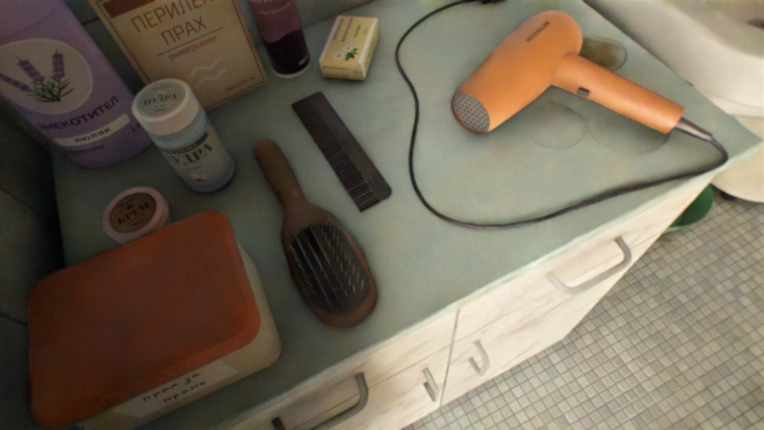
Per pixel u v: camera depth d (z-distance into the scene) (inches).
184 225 14.15
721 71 20.02
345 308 15.06
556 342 44.94
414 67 21.76
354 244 16.60
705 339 43.69
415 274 16.30
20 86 16.22
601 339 44.66
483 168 18.36
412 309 15.65
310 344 15.38
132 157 20.61
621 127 18.70
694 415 40.53
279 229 17.85
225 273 13.14
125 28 17.09
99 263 13.75
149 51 18.18
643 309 45.73
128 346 12.30
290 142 20.12
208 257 13.47
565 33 18.29
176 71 19.38
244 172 19.50
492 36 22.33
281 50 20.82
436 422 42.35
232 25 19.14
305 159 19.53
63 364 12.22
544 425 41.32
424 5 24.10
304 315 15.93
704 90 21.33
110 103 18.32
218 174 18.50
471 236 16.85
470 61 21.59
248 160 19.83
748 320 44.18
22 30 14.85
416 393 29.05
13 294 15.86
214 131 17.65
